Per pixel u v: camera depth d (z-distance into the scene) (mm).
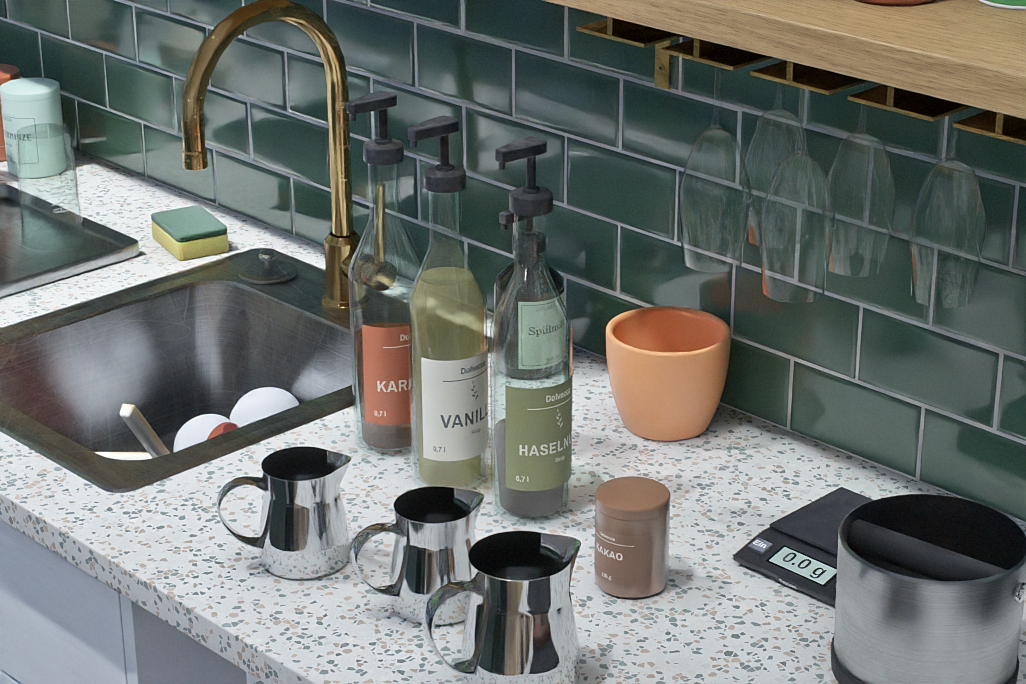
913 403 1942
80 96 2823
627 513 1736
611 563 1760
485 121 2254
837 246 1952
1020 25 1603
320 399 2132
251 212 2613
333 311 2344
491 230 2297
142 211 2654
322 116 2456
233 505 1928
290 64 2472
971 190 1827
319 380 2350
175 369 2436
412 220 2393
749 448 2031
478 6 2212
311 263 2486
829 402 2013
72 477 1981
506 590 1579
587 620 1739
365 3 2343
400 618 1744
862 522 1659
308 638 1715
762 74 1658
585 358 2229
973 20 1618
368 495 1945
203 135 2148
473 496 1751
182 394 2451
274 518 1790
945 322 1887
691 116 2039
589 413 2105
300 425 2080
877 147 1889
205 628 1752
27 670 2062
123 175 2782
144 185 2745
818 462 2003
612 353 2027
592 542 1861
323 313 2339
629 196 2129
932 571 1615
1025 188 1788
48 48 2847
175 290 2412
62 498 1942
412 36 2302
